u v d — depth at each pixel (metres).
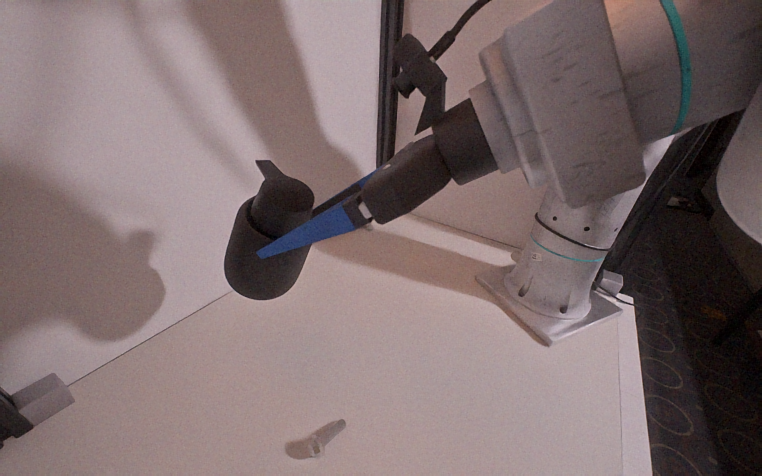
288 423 0.376
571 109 0.133
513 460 0.350
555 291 0.521
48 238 0.344
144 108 0.379
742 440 1.059
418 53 0.179
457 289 0.615
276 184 0.270
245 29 0.449
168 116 0.403
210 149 0.464
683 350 1.397
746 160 0.122
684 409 1.150
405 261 0.696
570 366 0.464
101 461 0.334
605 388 0.434
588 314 0.543
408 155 0.194
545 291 0.530
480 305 0.576
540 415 0.397
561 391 0.427
